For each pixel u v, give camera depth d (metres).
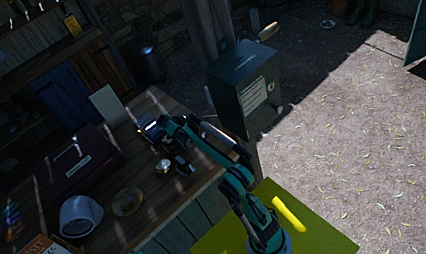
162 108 1.316
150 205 0.993
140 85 3.105
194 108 2.657
